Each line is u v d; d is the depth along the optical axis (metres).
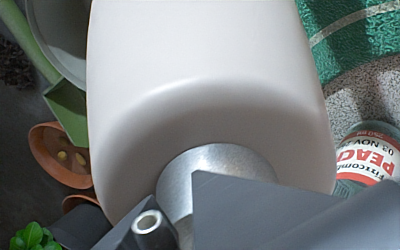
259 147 0.140
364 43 0.432
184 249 0.126
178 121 0.135
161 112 0.134
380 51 0.430
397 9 0.404
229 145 0.137
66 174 0.811
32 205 0.941
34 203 0.933
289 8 0.170
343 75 0.462
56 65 0.580
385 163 0.434
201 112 0.134
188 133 0.137
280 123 0.137
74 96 0.684
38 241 0.720
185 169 0.133
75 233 0.772
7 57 0.710
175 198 0.127
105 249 0.088
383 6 0.408
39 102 0.749
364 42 0.431
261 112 0.135
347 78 0.462
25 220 0.988
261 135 0.138
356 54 0.441
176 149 0.139
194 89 0.132
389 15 0.410
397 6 0.403
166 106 0.133
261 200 0.069
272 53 0.142
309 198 0.061
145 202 0.104
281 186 0.070
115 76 0.148
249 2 0.158
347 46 0.440
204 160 0.133
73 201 0.857
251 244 0.058
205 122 0.135
